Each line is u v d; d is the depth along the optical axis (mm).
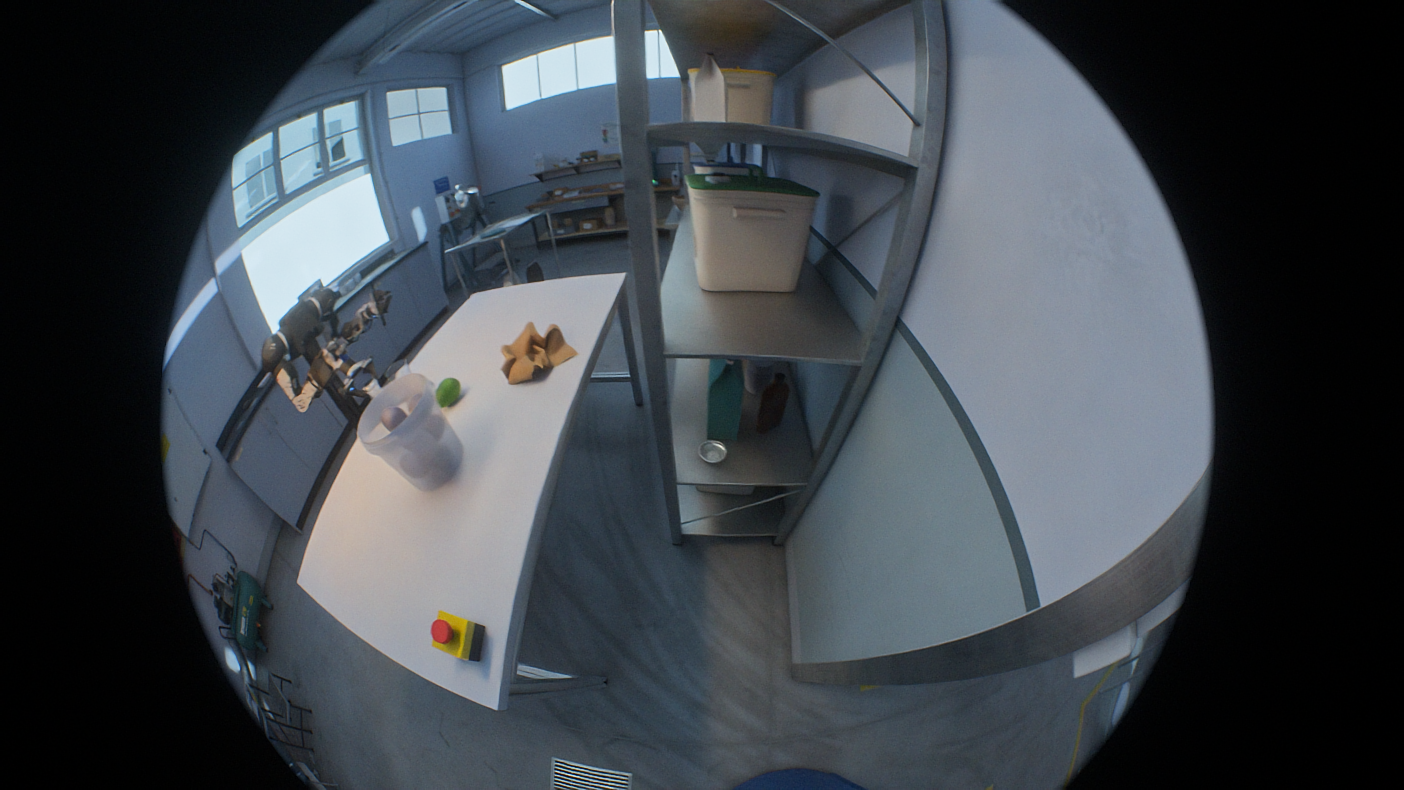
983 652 204
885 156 282
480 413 733
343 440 1645
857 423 673
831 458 785
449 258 3279
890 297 447
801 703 816
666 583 1165
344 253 1655
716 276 701
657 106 2814
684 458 956
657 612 1087
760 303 697
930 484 399
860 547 611
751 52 566
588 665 936
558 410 730
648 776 641
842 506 731
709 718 806
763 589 1135
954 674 236
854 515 660
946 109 195
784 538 1196
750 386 1101
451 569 463
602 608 1092
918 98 203
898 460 498
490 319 1076
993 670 174
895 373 510
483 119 2597
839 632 631
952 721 594
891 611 443
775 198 551
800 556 1026
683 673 927
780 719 783
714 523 1211
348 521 493
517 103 2600
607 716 804
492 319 1074
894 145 359
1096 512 108
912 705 711
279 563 834
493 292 1262
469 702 750
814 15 243
